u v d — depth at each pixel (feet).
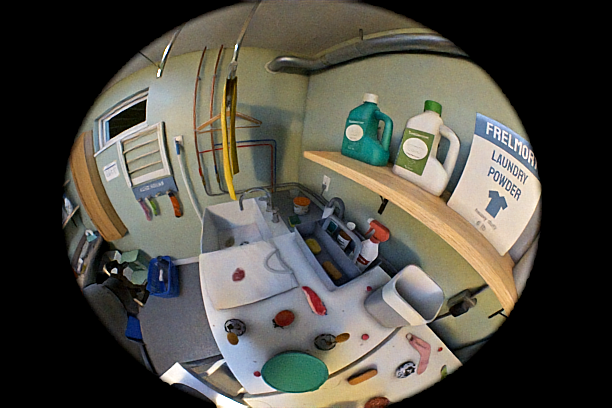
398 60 0.576
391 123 0.903
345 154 1.385
